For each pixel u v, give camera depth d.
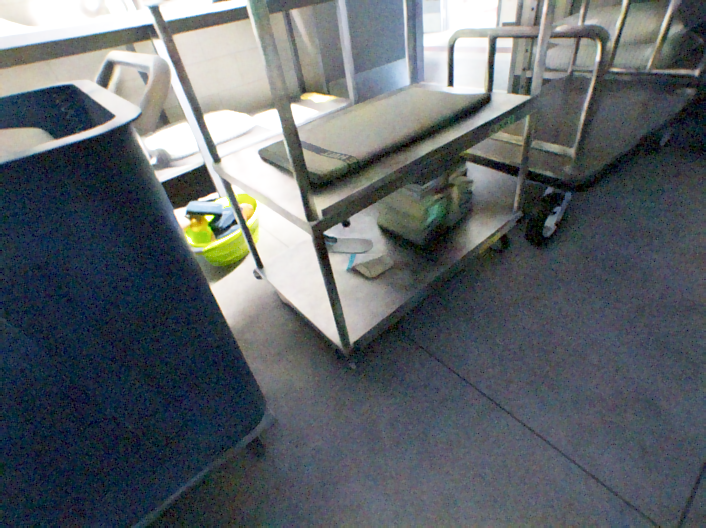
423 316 1.140
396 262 1.105
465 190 1.201
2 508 0.480
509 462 0.778
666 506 0.686
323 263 0.699
